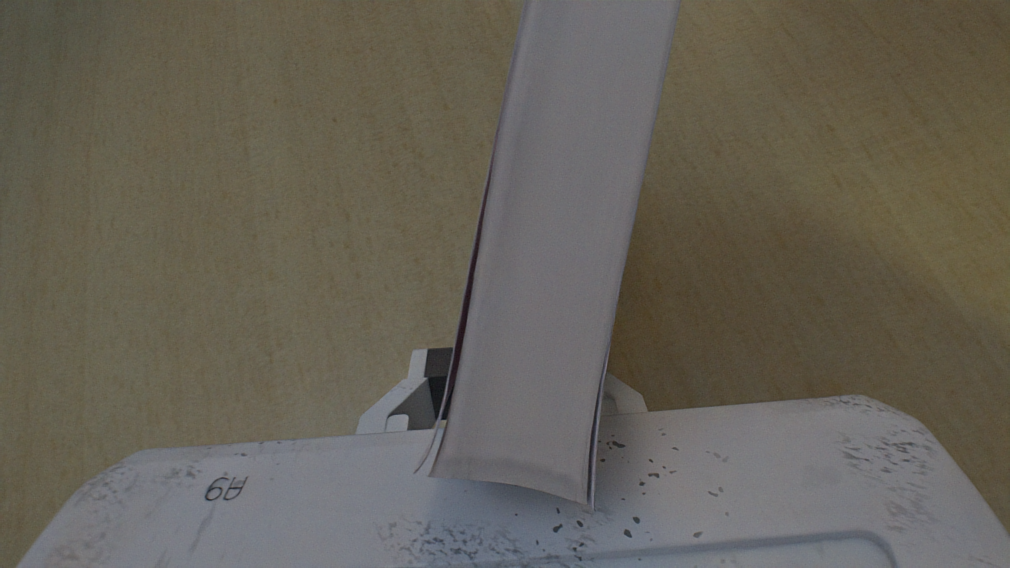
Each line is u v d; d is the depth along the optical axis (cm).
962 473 11.7
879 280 33.7
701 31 42.6
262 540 11.5
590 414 9.0
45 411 37.4
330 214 40.5
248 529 11.7
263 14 49.5
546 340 9.0
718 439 13.0
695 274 35.3
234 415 35.6
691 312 34.4
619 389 15.9
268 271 39.3
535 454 9.0
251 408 35.7
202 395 36.4
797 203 36.3
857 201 35.8
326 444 13.7
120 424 36.4
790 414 13.4
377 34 46.7
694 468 12.3
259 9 49.8
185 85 47.4
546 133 9.0
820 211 35.8
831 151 37.4
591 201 9.0
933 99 37.9
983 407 30.3
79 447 36.1
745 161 37.9
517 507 11.8
